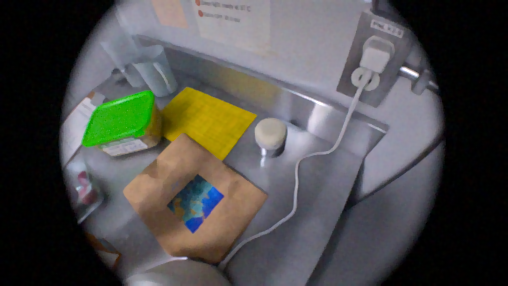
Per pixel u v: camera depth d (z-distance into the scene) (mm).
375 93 201
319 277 350
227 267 242
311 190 300
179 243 259
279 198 297
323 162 328
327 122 317
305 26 239
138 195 309
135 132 313
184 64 496
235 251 243
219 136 382
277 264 240
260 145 316
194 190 310
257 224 275
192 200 303
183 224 279
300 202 290
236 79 396
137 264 247
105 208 305
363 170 379
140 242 268
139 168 353
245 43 331
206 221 280
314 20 224
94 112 358
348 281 225
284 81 343
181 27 412
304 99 313
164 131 404
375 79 188
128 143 340
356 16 188
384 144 294
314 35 241
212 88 484
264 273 234
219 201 296
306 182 309
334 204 282
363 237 273
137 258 253
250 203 292
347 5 185
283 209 286
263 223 276
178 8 366
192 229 275
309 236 258
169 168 342
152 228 279
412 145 256
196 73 491
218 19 325
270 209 287
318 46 249
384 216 244
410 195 202
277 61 318
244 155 351
